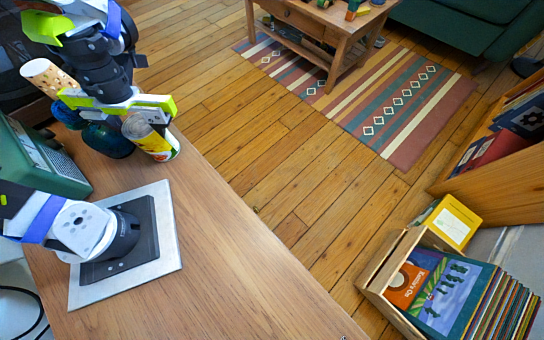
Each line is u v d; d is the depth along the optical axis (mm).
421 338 582
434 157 1086
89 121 341
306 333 316
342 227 927
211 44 1550
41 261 368
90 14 247
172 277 354
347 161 1080
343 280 832
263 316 327
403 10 1377
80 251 266
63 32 214
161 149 416
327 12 957
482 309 531
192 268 359
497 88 1306
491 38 1162
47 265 365
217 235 384
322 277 838
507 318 520
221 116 1230
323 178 1038
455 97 1270
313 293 340
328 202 981
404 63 1419
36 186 328
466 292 569
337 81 1347
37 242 216
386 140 1132
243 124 1200
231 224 393
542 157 578
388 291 719
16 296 367
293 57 1463
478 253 813
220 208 408
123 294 343
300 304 334
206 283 349
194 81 1370
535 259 643
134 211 381
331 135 1157
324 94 1295
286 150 1116
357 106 1247
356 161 1080
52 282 352
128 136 369
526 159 609
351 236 909
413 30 1599
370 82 1339
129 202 389
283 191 1009
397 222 934
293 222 940
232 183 1031
